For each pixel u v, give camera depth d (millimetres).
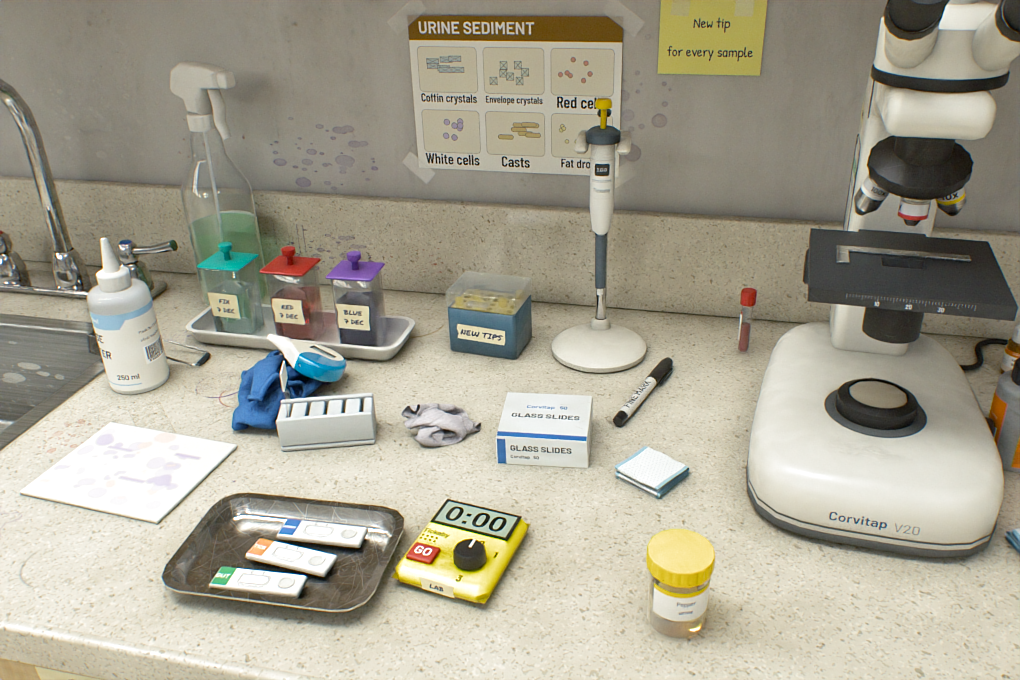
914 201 657
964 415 747
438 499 774
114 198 1212
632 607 653
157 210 1204
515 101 1031
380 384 954
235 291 1015
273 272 988
